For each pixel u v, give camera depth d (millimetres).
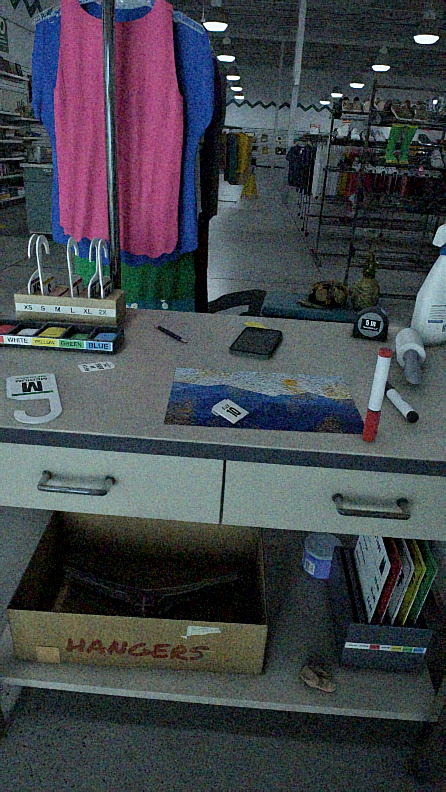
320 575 1353
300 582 1346
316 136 7181
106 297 1118
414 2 15320
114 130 1291
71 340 979
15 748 1096
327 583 1336
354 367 997
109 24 1192
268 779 1070
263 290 4726
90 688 1059
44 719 1157
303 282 5096
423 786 1070
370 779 1079
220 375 925
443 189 4292
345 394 882
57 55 1332
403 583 1055
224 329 1157
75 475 797
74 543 1377
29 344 987
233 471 778
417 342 993
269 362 996
